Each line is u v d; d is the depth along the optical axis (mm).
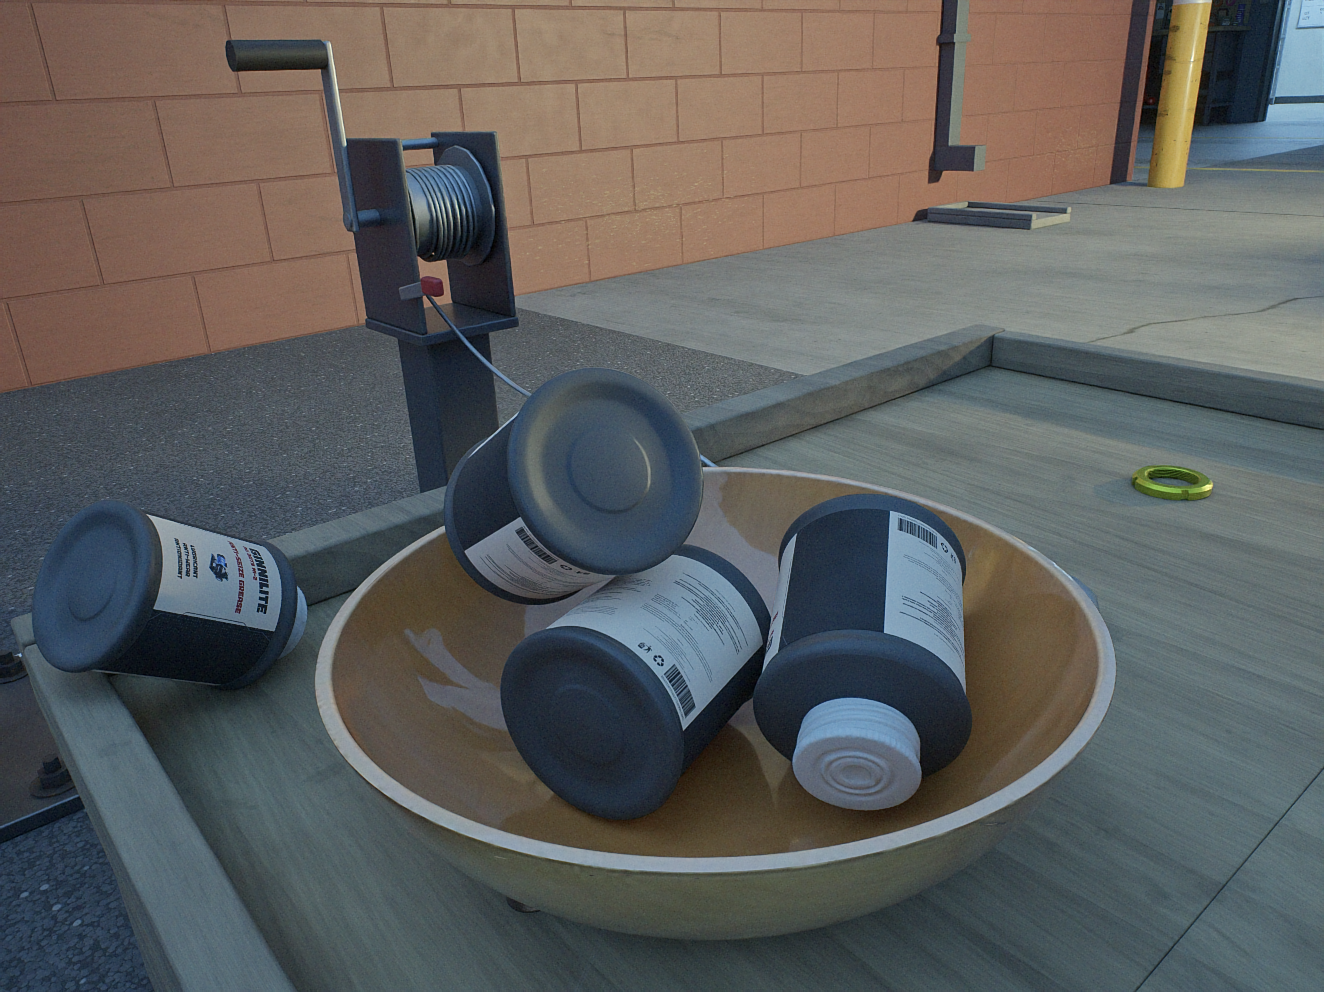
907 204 4177
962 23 3983
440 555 504
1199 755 478
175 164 2355
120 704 495
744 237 3618
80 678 519
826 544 440
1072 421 941
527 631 523
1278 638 571
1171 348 2143
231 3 2340
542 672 415
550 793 443
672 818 431
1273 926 386
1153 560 669
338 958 388
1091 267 3062
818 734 382
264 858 442
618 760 410
